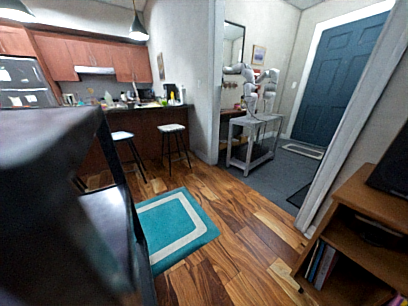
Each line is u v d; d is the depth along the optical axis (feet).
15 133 0.553
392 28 1.842
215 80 5.336
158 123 7.357
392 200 1.439
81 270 0.439
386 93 2.031
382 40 1.933
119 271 0.711
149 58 11.758
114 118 6.215
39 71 8.056
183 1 5.691
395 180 1.442
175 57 7.561
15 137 0.503
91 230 0.521
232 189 5.332
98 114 1.385
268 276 2.816
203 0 4.714
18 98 7.997
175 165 7.153
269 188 5.352
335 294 2.208
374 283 2.120
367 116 2.207
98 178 6.166
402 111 1.954
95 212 1.712
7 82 7.588
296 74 9.030
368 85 2.128
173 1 6.339
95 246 0.518
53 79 9.349
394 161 1.417
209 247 3.358
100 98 11.665
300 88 8.995
